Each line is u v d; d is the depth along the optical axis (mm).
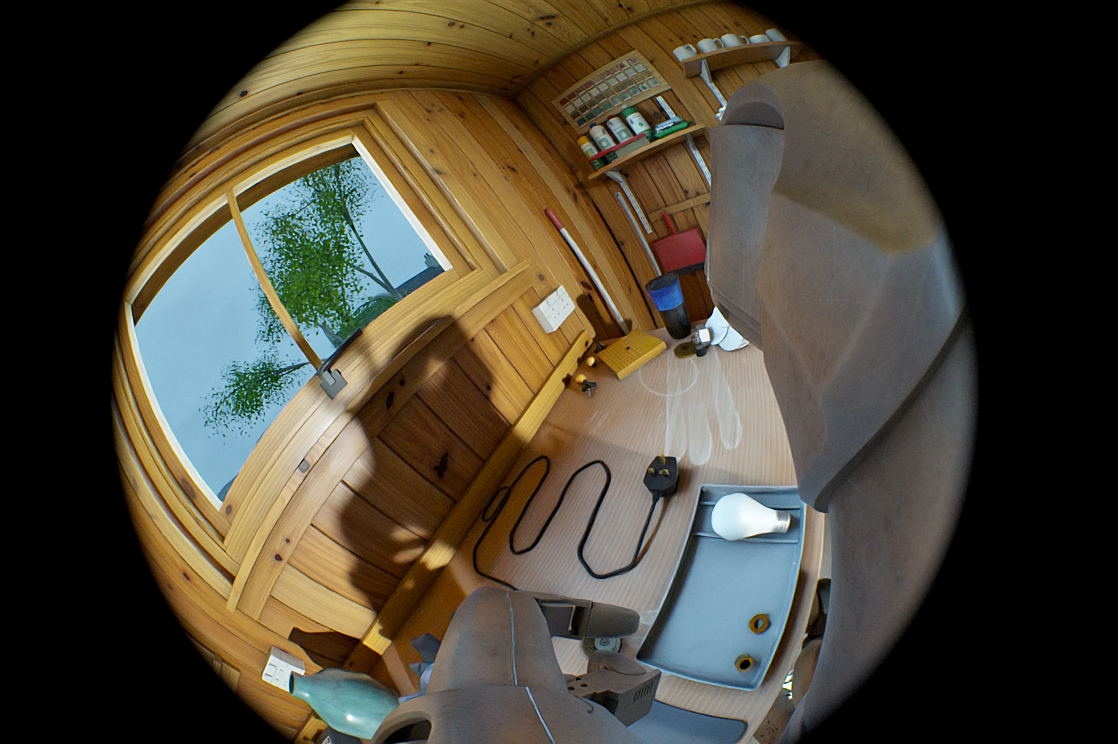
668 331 575
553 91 598
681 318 526
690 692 85
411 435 431
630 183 870
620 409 516
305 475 258
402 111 343
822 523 131
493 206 599
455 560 420
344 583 271
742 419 315
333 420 340
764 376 334
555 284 760
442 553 420
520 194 680
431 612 326
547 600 103
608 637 91
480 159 564
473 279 573
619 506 345
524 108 718
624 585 243
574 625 107
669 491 302
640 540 271
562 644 207
